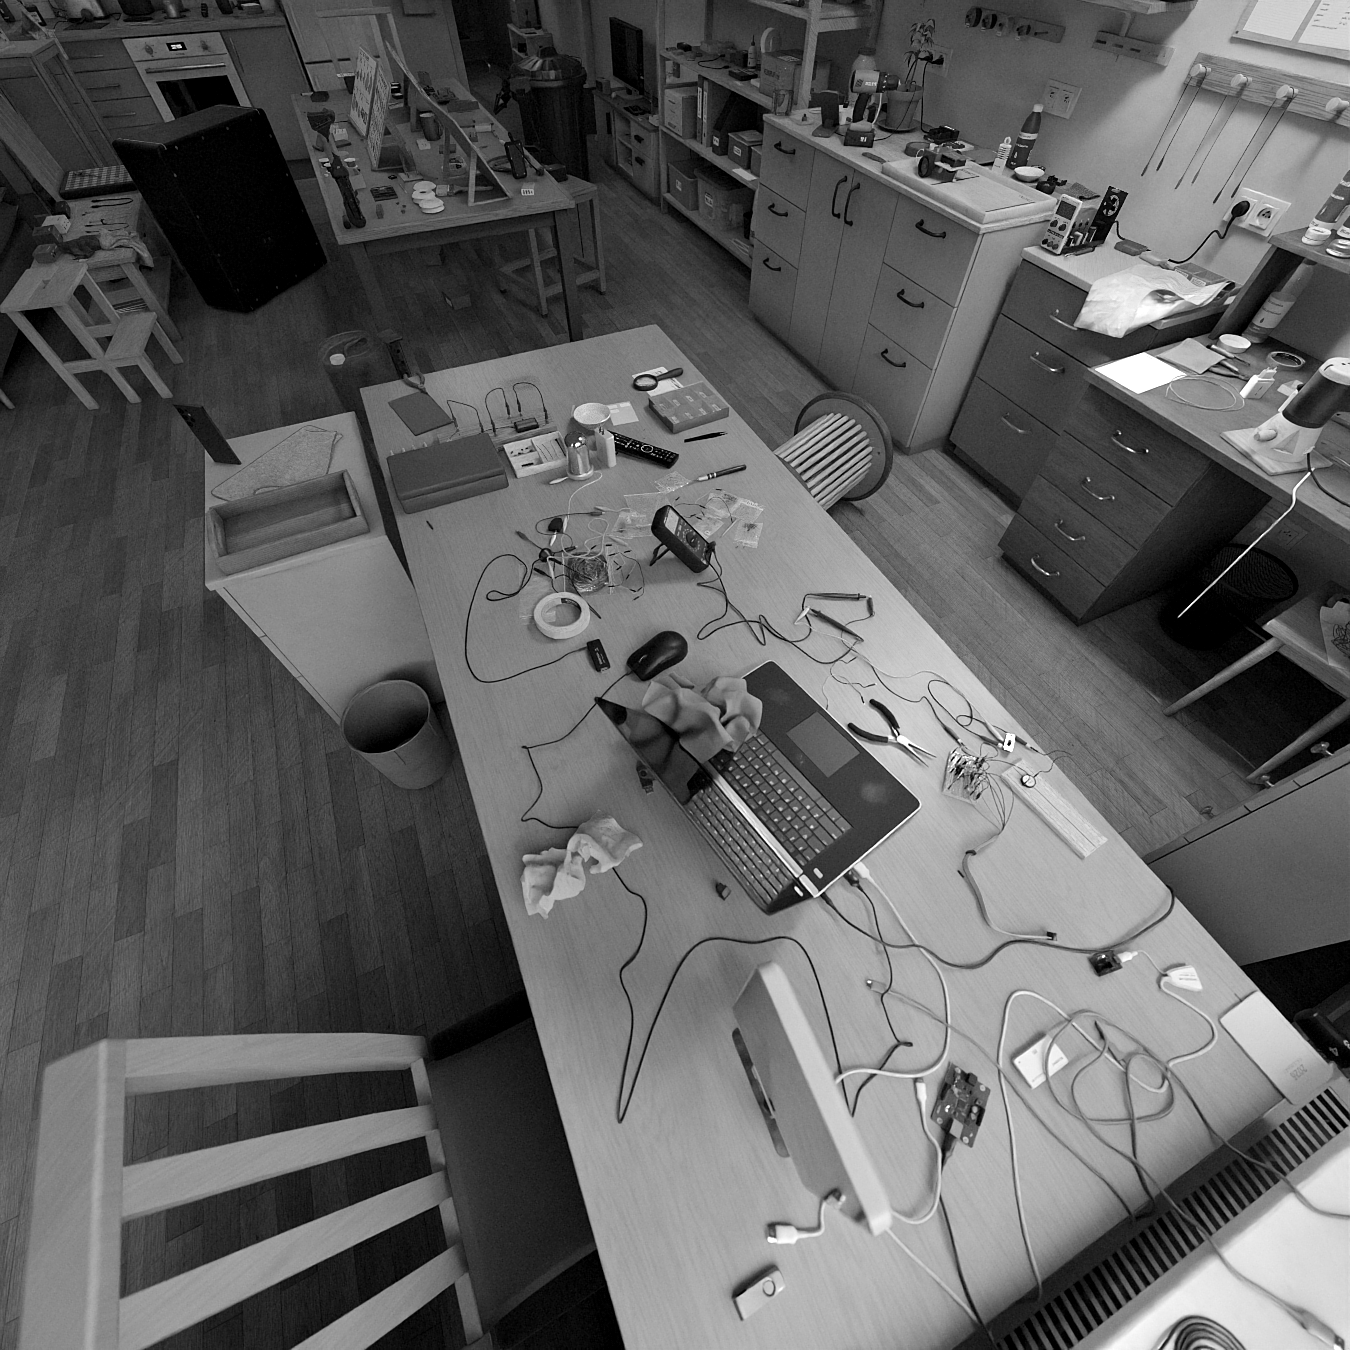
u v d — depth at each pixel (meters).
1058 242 2.051
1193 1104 0.760
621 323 3.515
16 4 3.735
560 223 2.700
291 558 1.397
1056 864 0.935
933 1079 0.775
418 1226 1.253
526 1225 0.826
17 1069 1.411
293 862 1.692
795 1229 0.688
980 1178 0.718
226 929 1.590
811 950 0.864
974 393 2.515
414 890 1.647
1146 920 0.887
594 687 1.127
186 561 2.384
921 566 2.363
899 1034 0.804
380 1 4.720
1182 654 2.112
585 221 4.417
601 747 1.054
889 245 2.406
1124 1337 0.581
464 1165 0.877
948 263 2.190
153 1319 0.491
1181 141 1.934
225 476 1.573
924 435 2.699
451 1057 0.976
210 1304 0.532
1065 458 1.948
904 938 0.873
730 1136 0.742
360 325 3.504
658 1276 0.670
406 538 1.363
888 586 1.276
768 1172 0.722
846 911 0.895
